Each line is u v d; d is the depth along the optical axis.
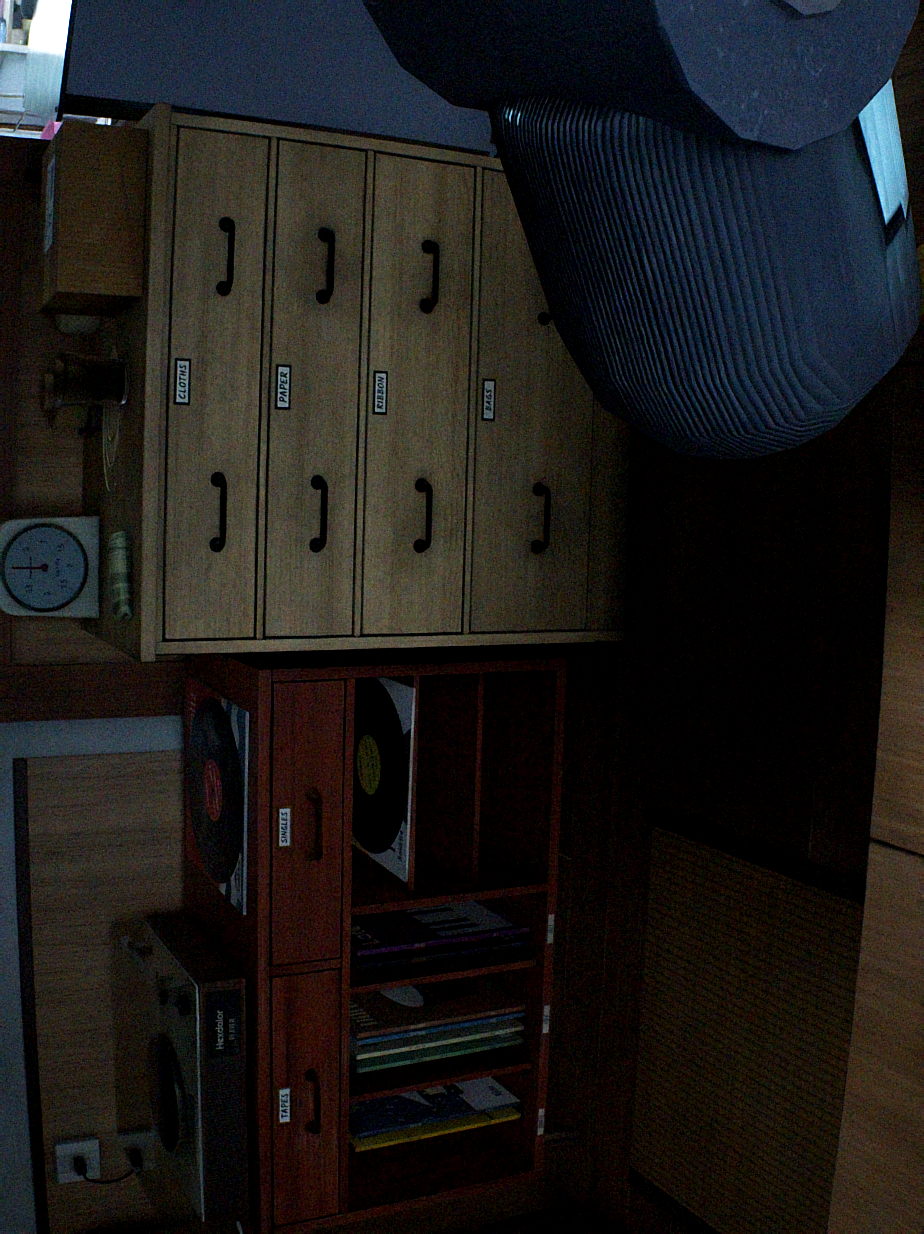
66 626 2.168
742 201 0.069
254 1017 1.917
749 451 0.083
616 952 2.151
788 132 0.065
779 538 1.786
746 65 0.062
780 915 1.778
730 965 1.876
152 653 1.757
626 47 0.061
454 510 1.963
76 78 1.972
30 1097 2.224
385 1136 2.107
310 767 1.911
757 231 0.070
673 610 2.008
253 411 1.807
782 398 0.078
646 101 0.064
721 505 1.899
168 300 1.737
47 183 1.766
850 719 1.663
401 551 1.929
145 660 1.754
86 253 1.695
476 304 1.950
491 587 2.003
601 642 2.102
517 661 2.055
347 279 1.852
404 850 2.055
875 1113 0.659
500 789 2.261
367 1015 2.122
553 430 2.030
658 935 2.038
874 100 0.071
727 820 1.892
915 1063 0.635
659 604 2.040
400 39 0.074
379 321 1.881
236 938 1.985
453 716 2.161
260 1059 1.909
